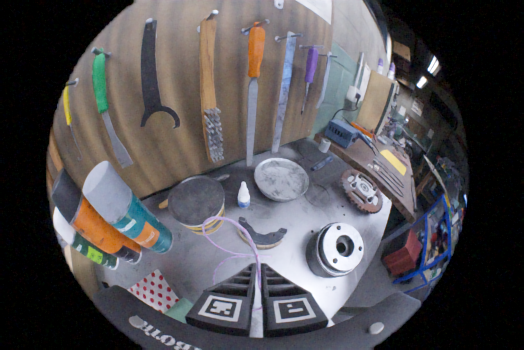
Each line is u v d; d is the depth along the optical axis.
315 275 0.178
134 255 0.140
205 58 0.130
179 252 0.191
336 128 0.514
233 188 0.320
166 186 0.273
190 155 0.270
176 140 0.228
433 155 1.367
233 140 0.319
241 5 0.096
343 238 0.191
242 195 0.250
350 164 0.471
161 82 0.143
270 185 0.332
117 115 0.118
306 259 0.202
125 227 0.099
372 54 0.425
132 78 0.102
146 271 0.140
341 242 0.186
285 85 0.243
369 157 0.484
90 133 0.084
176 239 0.209
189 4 0.055
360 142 0.592
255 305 0.139
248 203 0.274
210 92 0.173
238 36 0.153
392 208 0.340
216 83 0.204
